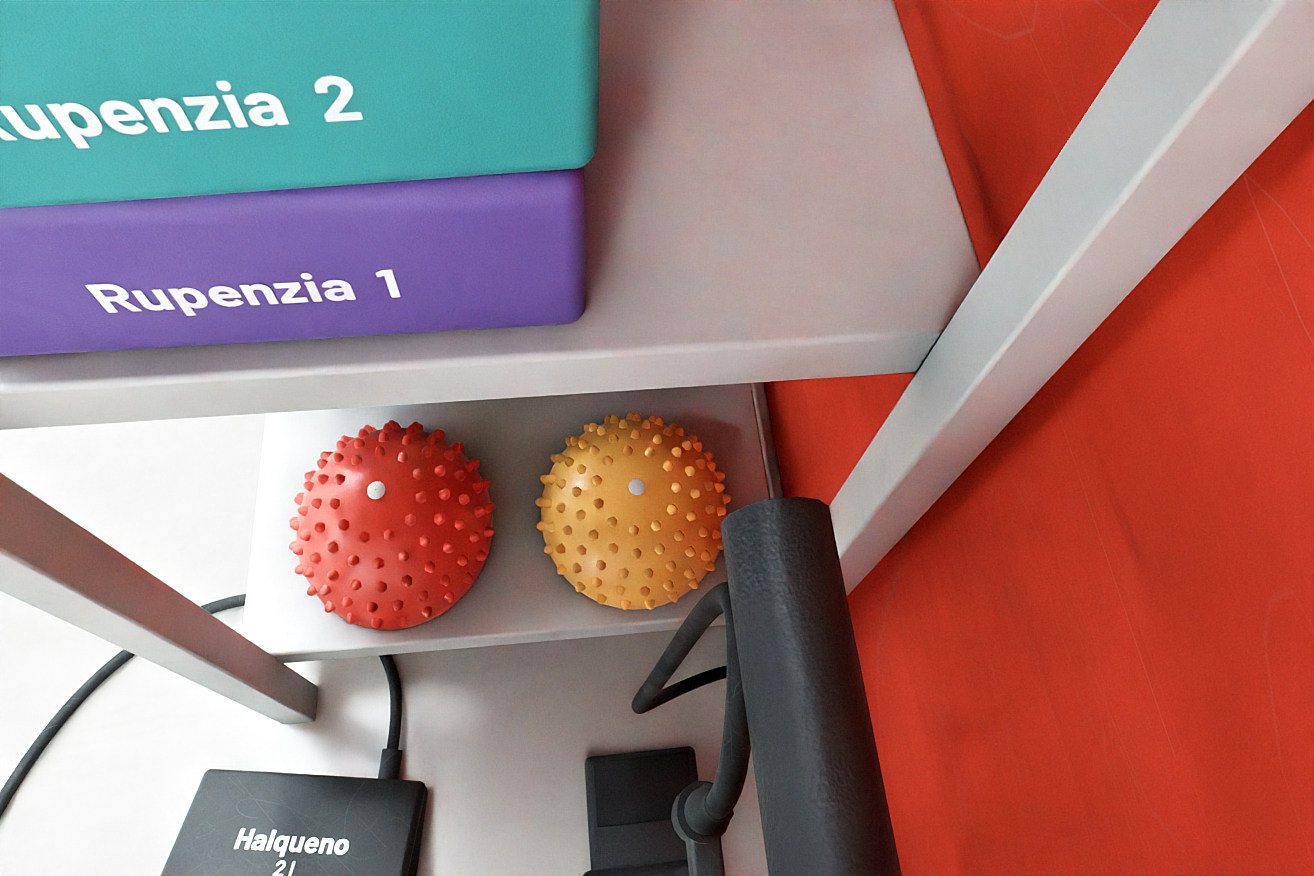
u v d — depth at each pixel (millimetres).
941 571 456
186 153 227
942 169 366
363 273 278
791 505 195
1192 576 271
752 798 736
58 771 719
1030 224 260
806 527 194
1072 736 342
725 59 389
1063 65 322
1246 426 246
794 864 167
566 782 734
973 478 414
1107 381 307
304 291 283
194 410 323
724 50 392
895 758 537
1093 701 326
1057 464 342
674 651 416
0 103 207
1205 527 264
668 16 400
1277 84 188
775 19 403
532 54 214
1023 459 367
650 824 708
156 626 471
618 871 678
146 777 720
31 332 288
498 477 725
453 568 645
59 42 195
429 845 708
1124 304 296
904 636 512
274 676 650
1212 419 259
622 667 779
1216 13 184
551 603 680
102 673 745
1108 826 322
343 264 273
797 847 167
